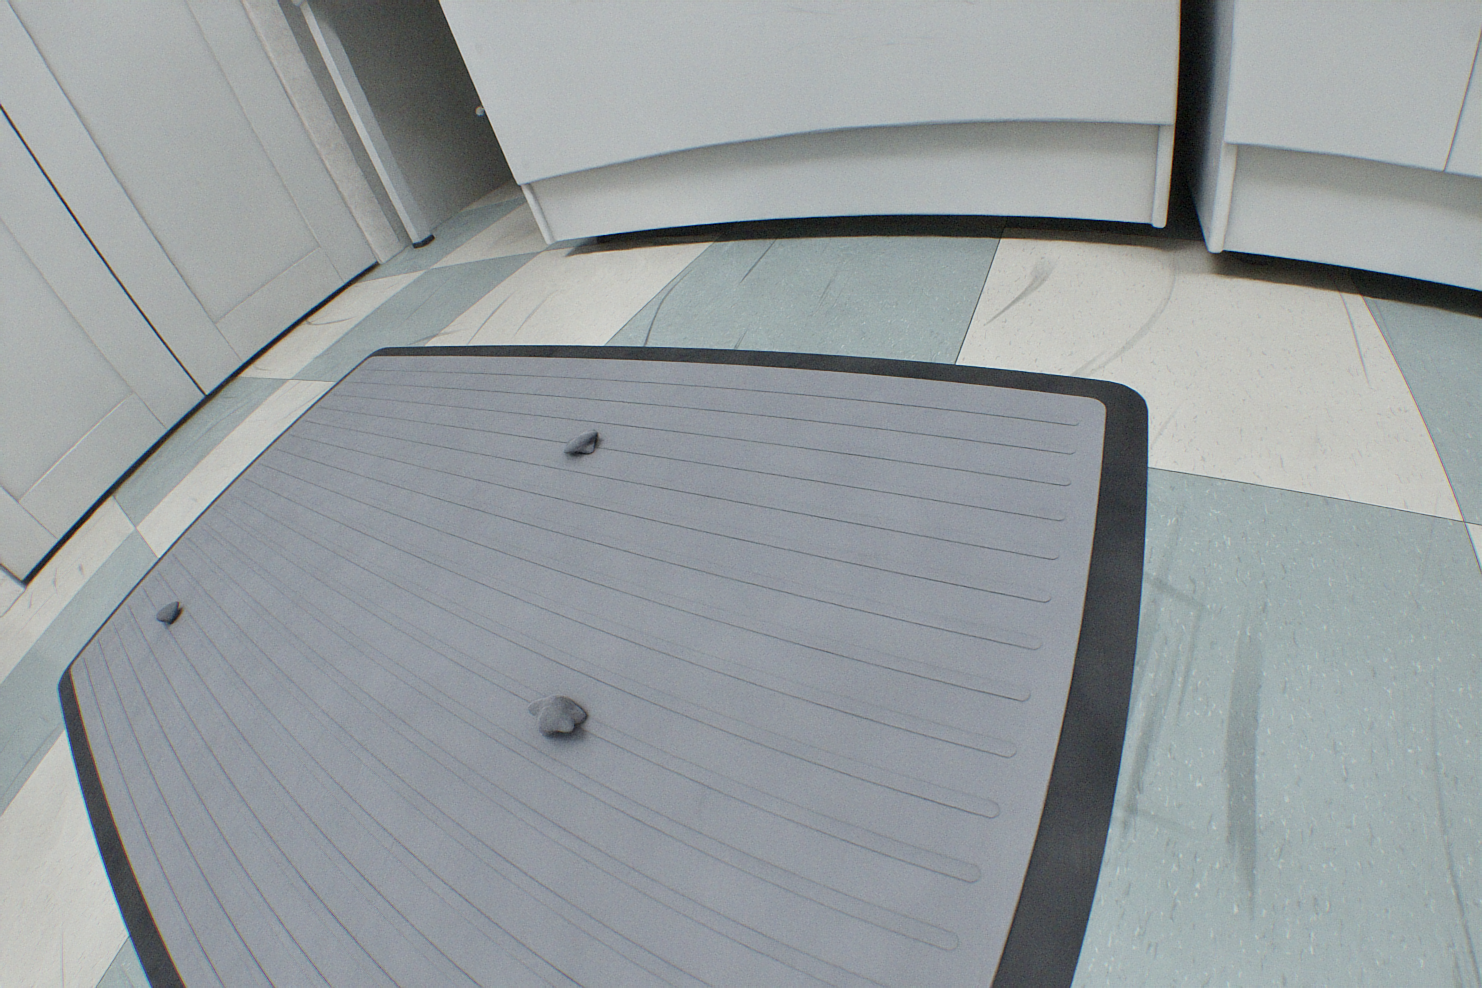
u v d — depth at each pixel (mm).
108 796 281
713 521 332
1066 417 323
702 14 437
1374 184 285
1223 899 155
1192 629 226
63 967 198
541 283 696
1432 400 264
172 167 707
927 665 243
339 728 286
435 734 273
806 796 218
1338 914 137
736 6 423
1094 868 176
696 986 175
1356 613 204
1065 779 199
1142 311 386
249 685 327
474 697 284
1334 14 227
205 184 765
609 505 361
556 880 212
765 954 179
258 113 802
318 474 501
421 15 1015
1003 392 350
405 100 1052
